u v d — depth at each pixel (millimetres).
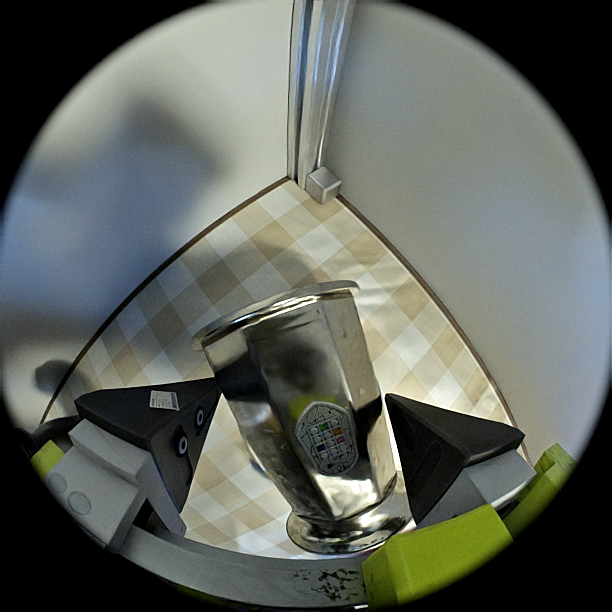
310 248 158
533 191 51
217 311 144
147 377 131
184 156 93
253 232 158
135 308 140
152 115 59
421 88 59
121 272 120
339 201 168
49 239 57
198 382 80
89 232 79
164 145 78
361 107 93
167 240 135
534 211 57
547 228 54
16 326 52
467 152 68
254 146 121
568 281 54
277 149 137
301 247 157
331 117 111
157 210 109
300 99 98
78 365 125
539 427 102
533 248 67
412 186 110
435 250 129
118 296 132
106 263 104
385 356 144
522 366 107
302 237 159
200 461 120
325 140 129
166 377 132
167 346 137
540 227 58
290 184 170
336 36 53
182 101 64
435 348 147
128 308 140
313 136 119
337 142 128
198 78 57
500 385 138
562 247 50
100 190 68
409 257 155
